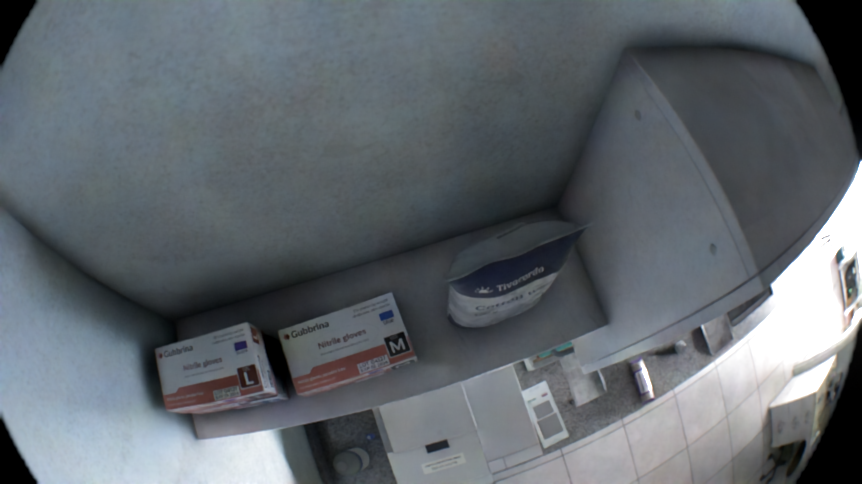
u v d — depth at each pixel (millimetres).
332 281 719
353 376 596
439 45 346
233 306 709
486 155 538
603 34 372
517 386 1042
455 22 325
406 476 960
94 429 345
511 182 625
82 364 381
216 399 527
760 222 303
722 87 377
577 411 1303
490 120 471
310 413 630
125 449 396
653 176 438
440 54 357
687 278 416
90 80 226
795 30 335
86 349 404
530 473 1984
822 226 295
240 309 706
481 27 337
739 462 1744
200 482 551
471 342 666
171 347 560
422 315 688
